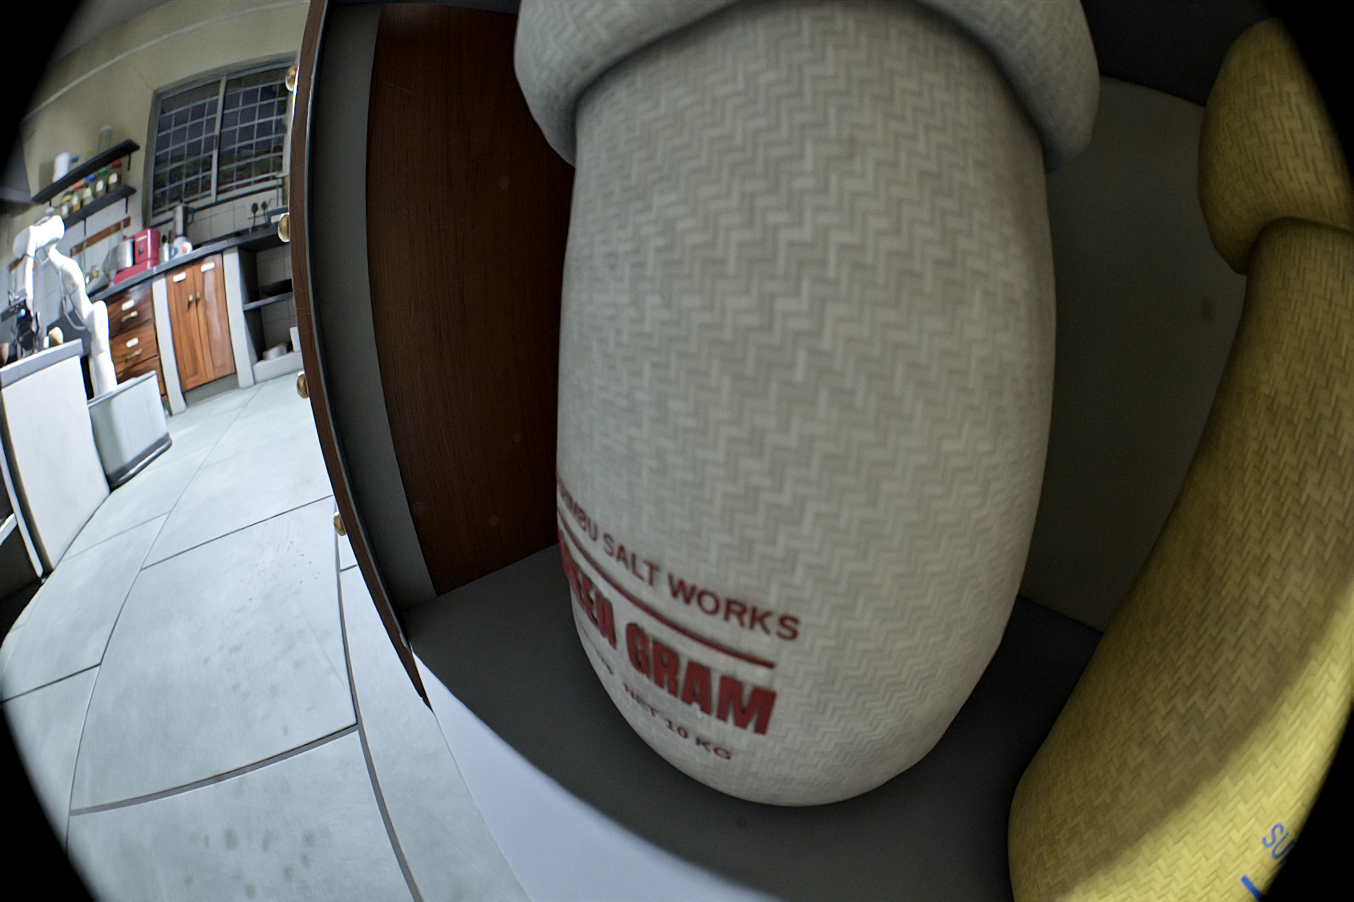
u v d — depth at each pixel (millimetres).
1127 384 181
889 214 70
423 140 219
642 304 99
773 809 160
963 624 93
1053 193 192
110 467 437
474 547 340
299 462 761
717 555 104
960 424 78
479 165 256
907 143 66
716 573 106
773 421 90
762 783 132
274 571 429
